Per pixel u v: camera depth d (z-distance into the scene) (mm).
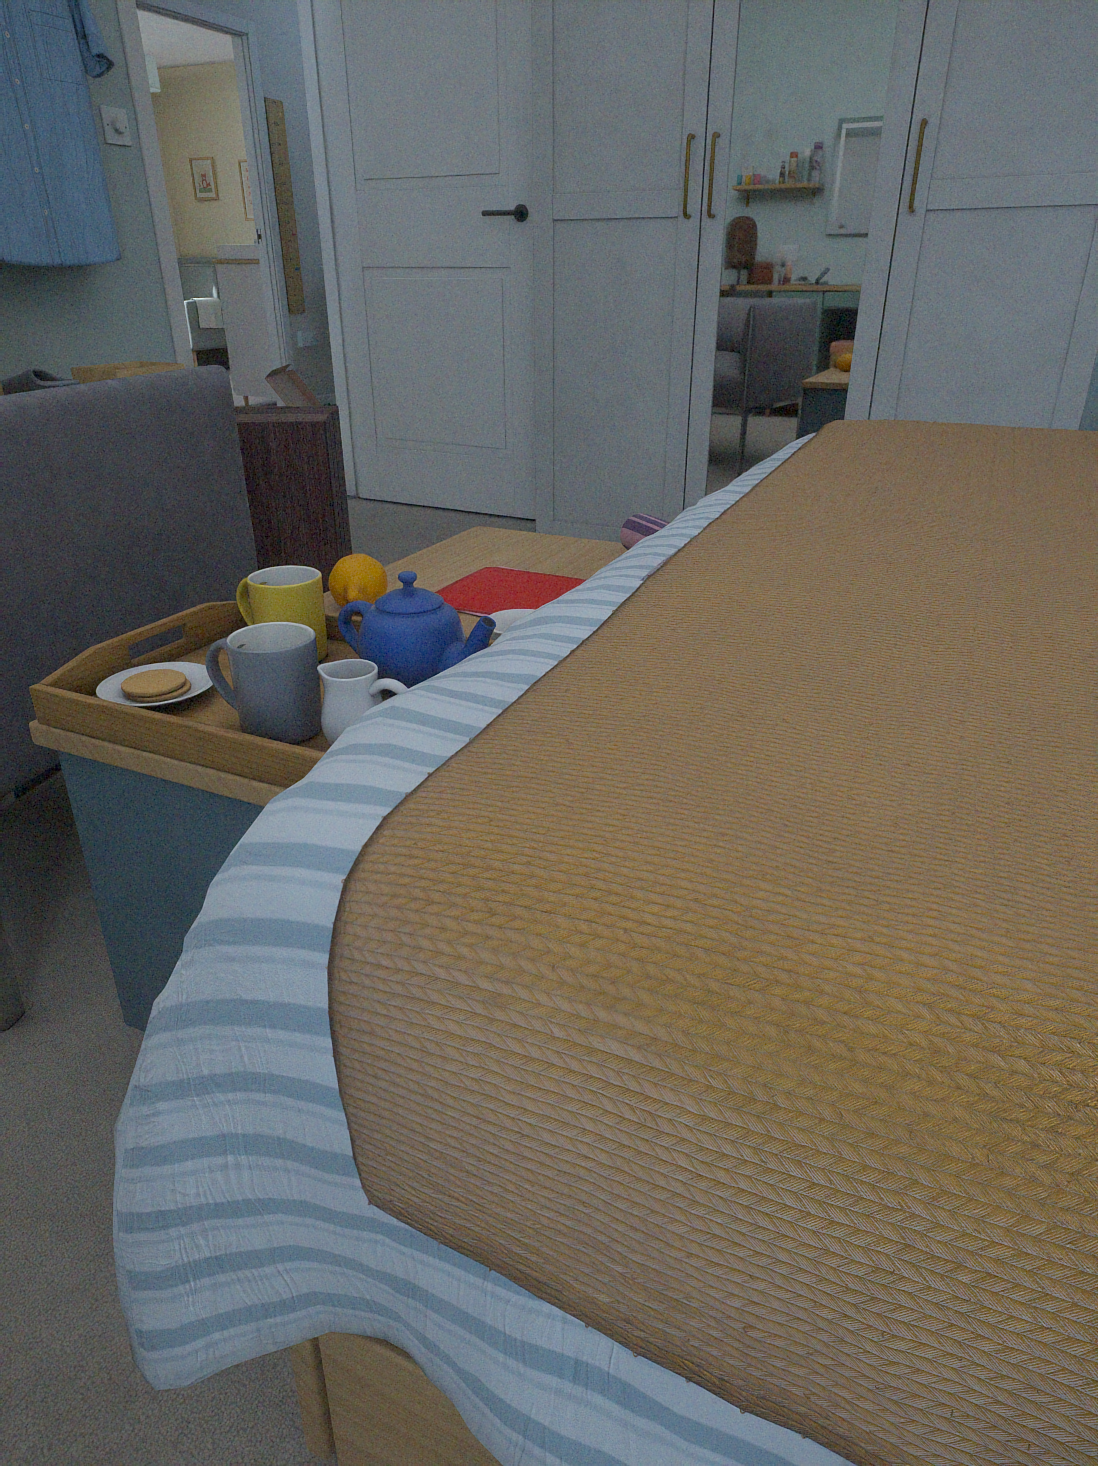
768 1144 336
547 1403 478
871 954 350
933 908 368
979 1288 308
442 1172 414
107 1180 999
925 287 2394
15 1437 784
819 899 377
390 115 3260
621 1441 465
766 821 427
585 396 2879
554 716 540
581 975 371
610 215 2642
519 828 426
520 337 3345
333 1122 485
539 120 2627
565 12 2505
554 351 2866
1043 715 533
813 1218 329
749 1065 342
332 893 461
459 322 3431
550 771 478
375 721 573
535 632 719
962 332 2398
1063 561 786
